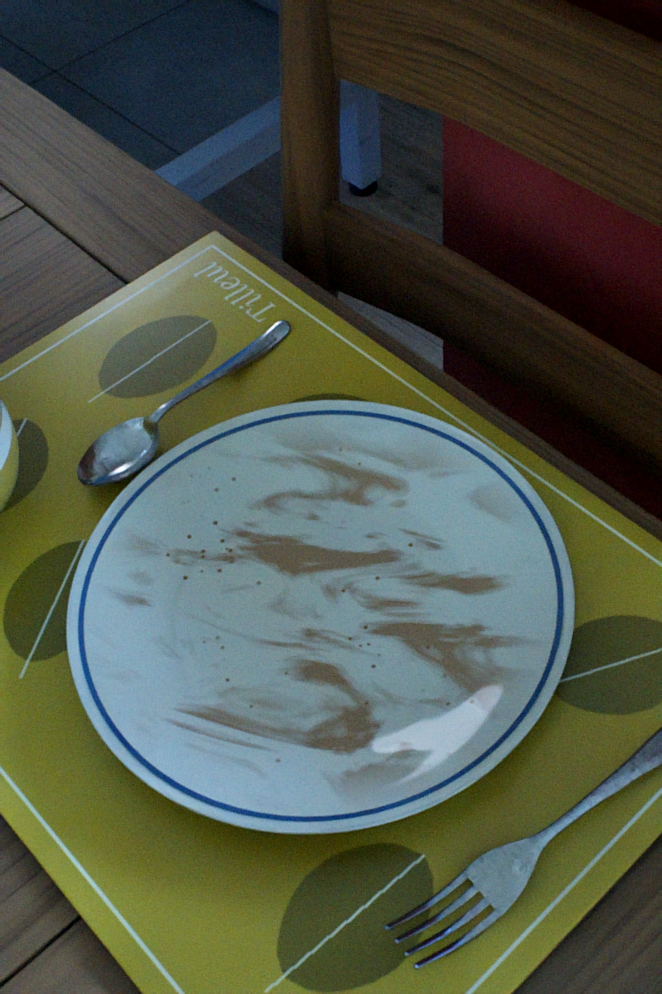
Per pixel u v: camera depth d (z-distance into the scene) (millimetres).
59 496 517
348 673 445
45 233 638
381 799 403
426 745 419
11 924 407
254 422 512
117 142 1961
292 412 514
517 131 515
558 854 403
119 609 463
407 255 605
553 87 483
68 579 489
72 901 405
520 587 456
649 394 529
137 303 590
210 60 2092
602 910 395
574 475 509
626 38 444
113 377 560
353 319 579
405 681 441
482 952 385
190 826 419
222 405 543
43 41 2173
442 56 520
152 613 466
